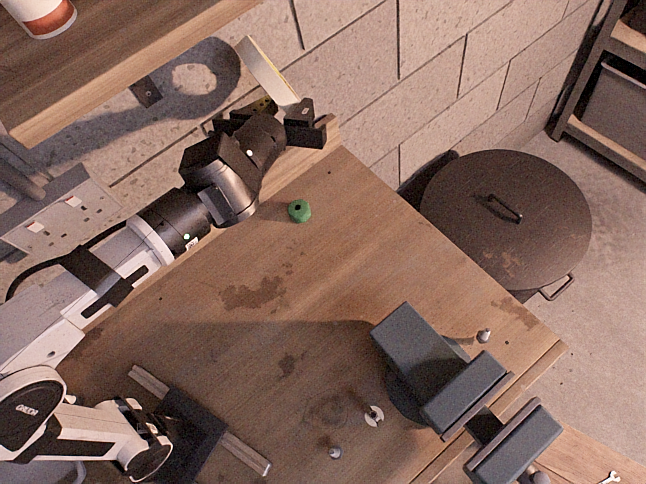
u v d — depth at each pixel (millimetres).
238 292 836
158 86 625
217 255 882
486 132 1535
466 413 529
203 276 864
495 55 1196
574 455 980
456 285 775
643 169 1638
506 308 742
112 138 634
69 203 610
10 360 329
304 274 832
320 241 859
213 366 776
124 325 841
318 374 741
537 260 1130
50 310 353
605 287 1585
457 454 654
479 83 1256
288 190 929
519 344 712
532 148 1907
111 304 383
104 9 391
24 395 333
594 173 1804
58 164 609
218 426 701
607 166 1810
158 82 620
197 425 707
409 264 807
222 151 410
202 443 689
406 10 847
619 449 1352
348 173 925
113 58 356
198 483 691
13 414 335
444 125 1288
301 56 764
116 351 819
